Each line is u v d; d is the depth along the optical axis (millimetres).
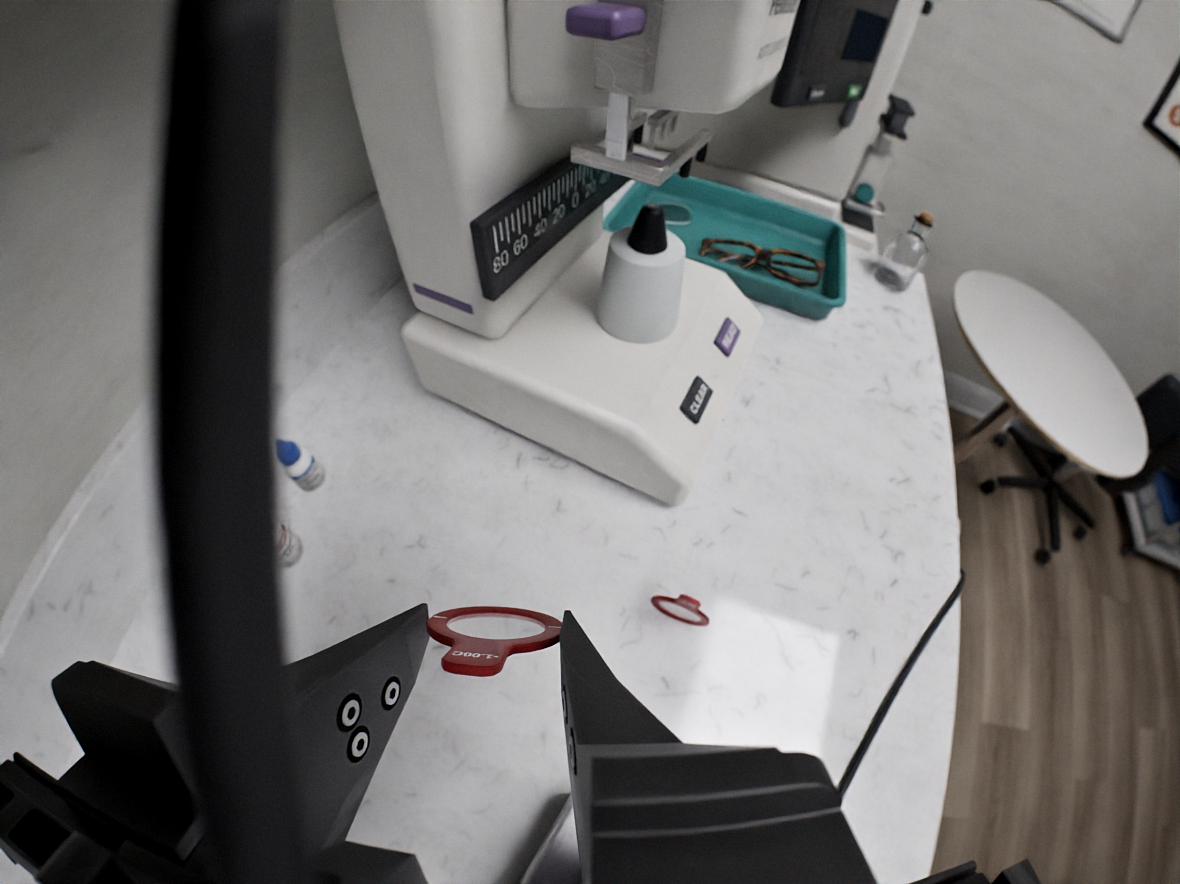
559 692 246
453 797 206
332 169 312
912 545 318
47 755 134
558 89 166
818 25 377
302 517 284
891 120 737
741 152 718
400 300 412
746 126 678
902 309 487
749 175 754
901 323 471
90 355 175
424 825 195
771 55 156
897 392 408
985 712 1015
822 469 349
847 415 384
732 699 251
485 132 181
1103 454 638
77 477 181
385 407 342
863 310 474
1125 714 974
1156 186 733
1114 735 937
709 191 538
